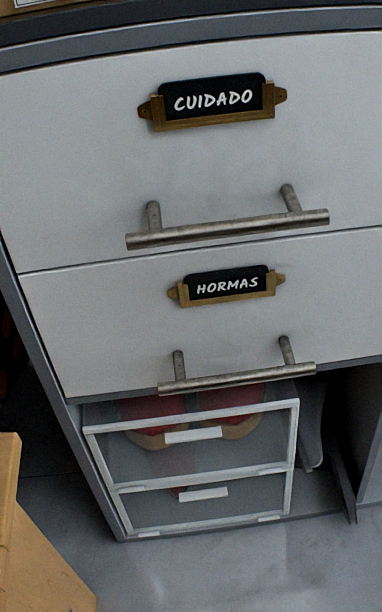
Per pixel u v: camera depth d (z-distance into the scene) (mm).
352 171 420
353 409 776
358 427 760
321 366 580
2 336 845
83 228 434
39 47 332
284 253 470
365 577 759
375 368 656
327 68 361
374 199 440
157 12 327
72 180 403
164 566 801
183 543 824
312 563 783
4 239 433
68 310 491
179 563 803
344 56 355
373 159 414
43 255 447
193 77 359
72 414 606
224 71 358
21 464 939
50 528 855
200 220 439
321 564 781
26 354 910
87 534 845
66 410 586
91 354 532
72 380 555
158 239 393
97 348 527
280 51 350
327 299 512
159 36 336
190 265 469
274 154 405
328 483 850
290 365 513
